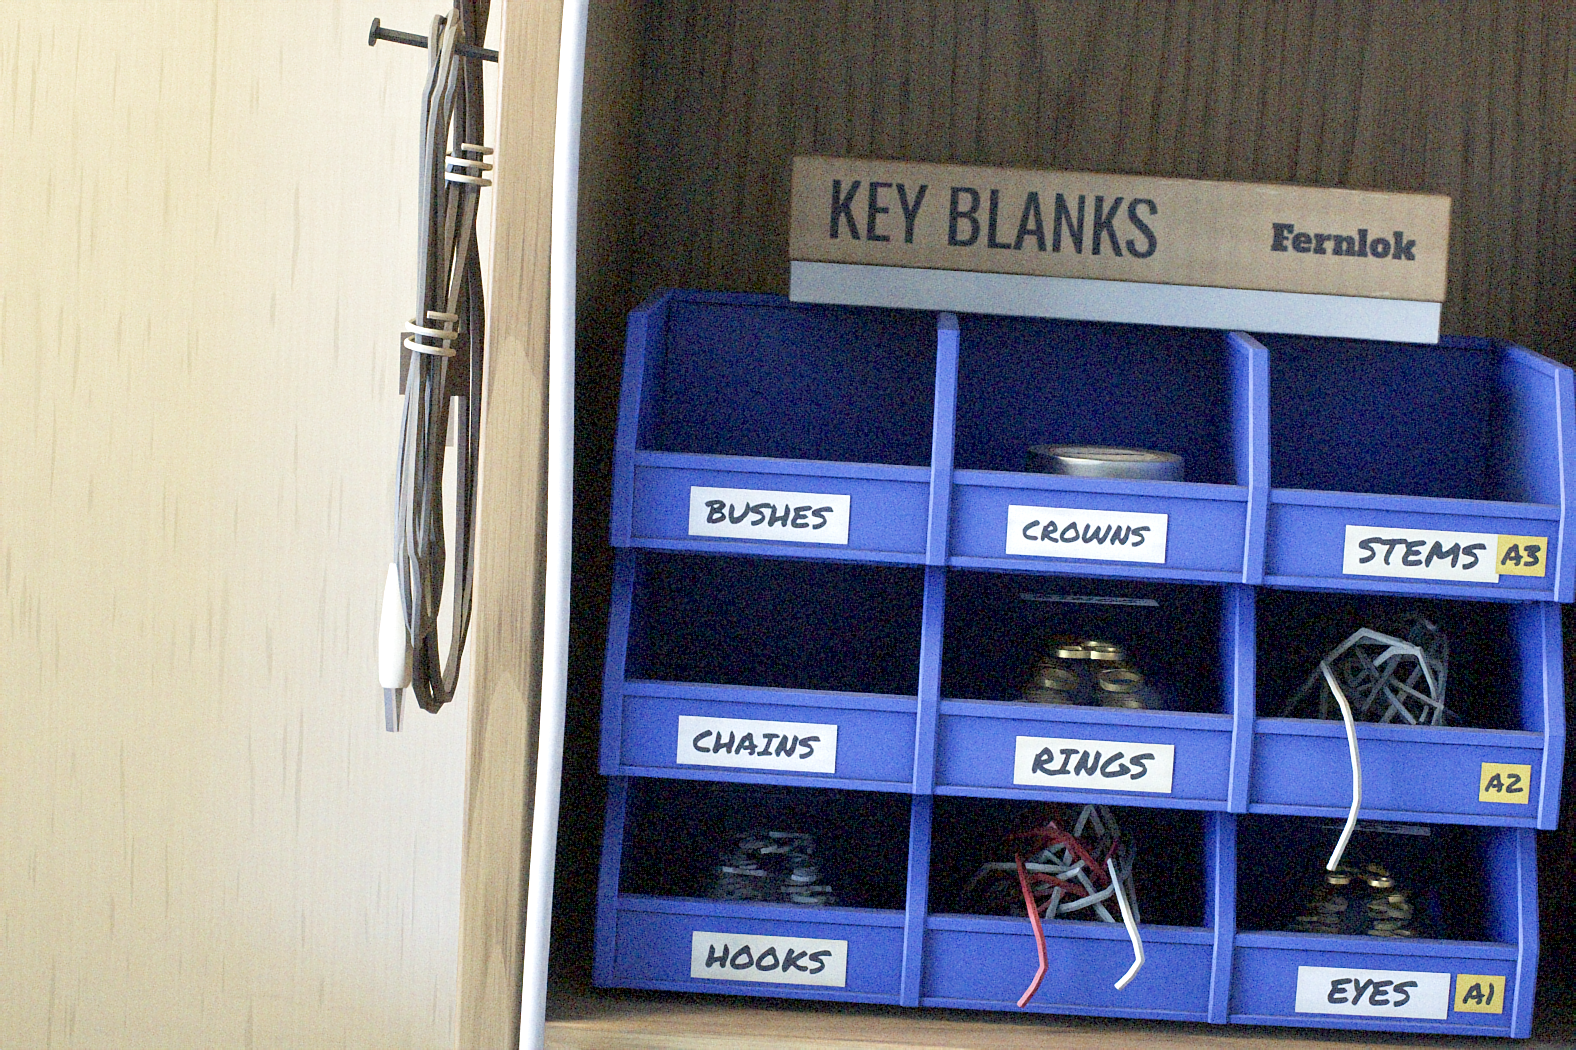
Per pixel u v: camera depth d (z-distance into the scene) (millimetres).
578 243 1067
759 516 1026
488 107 1325
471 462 1211
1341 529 1021
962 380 1165
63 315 1339
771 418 1168
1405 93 1271
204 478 1345
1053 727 1027
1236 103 1274
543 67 989
